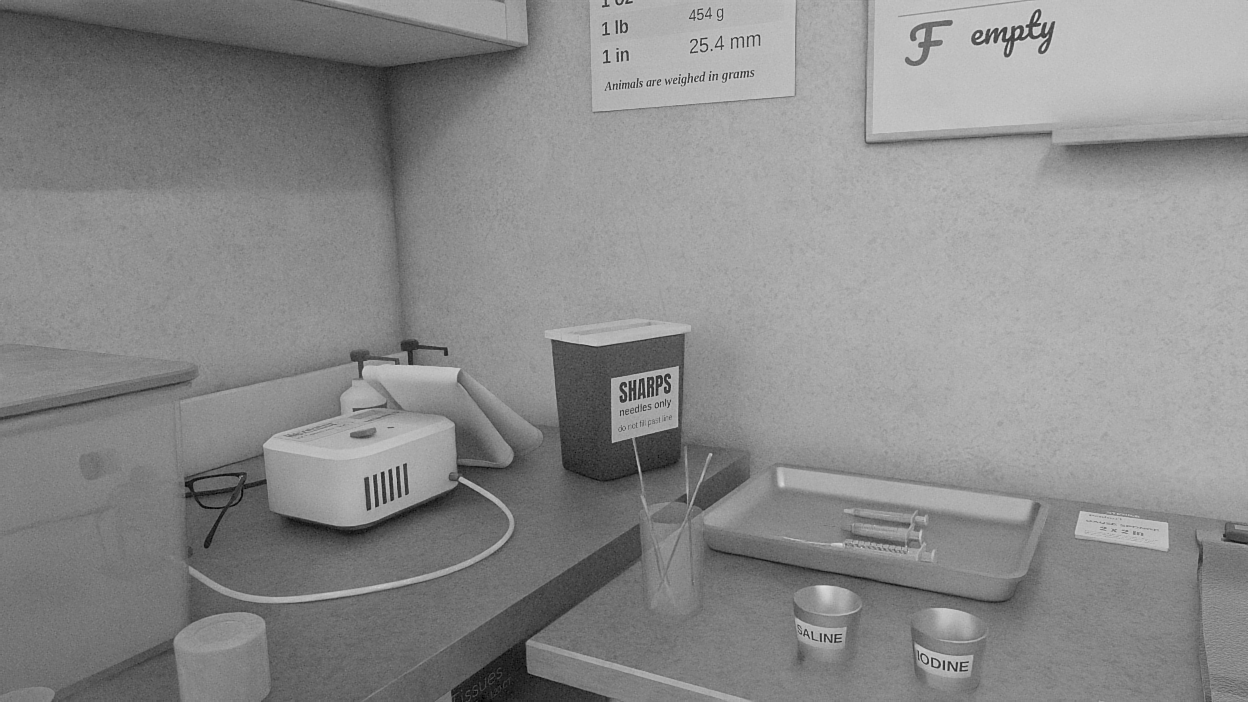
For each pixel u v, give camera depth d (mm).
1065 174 990
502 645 763
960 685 633
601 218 1300
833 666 674
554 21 1286
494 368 1447
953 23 1011
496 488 1088
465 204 1423
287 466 953
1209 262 936
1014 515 945
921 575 790
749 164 1173
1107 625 726
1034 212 1012
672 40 1197
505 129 1360
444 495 1067
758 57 1142
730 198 1194
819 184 1131
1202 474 971
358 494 925
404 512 1012
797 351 1182
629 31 1227
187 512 1032
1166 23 911
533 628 801
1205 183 927
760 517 982
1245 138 904
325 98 1364
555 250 1350
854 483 1031
